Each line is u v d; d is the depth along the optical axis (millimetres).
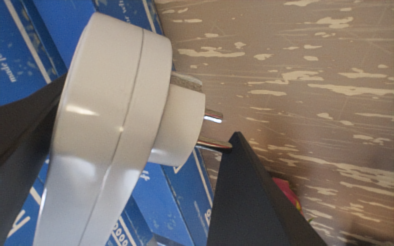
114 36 78
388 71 210
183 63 310
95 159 77
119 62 75
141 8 270
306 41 229
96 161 77
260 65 263
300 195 327
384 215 282
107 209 93
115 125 74
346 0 199
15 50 276
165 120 89
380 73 213
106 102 72
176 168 333
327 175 292
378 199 275
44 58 301
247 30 250
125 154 78
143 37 85
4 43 267
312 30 222
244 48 262
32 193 307
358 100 233
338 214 313
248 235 86
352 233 318
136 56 78
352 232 317
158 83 78
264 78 268
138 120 76
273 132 298
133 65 77
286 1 220
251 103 292
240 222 92
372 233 303
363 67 217
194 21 273
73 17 247
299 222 80
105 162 78
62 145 72
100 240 106
